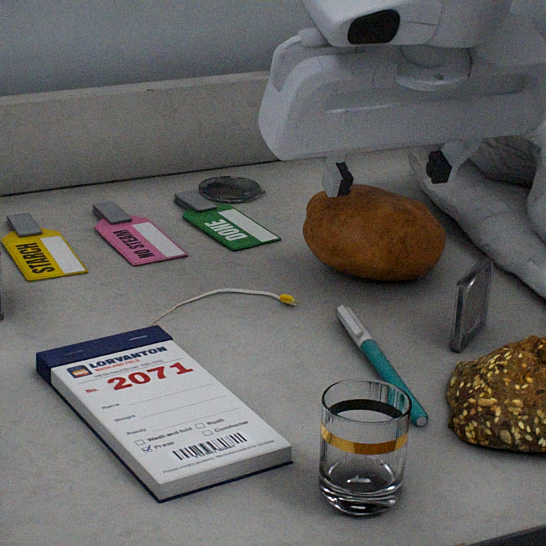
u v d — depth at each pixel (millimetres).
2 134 1107
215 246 1053
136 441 770
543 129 1059
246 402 840
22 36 1134
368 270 977
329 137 892
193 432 781
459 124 925
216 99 1178
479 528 729
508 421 788
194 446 768
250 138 1208
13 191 1130
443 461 787
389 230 967
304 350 904
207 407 807
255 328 930
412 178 1205
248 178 1189
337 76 857
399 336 928
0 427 802
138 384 829
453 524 731
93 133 1141
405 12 816
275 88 876
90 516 725
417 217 979
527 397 795
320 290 989
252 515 731
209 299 969
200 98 1171
